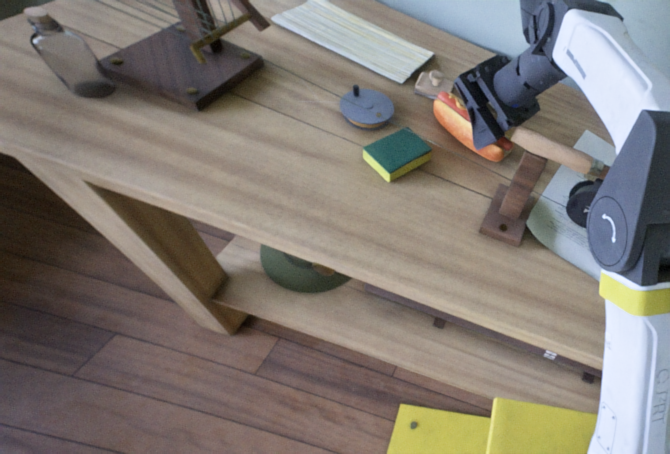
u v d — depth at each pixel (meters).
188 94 0.531
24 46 0.521
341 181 0.547
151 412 0.999
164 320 1.110
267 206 0.494
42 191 1.207
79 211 0.664
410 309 1.092
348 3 0.776
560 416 0.499
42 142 0.461
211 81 0.554
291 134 0.565
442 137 0.651
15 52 0.513
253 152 0.531
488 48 0.859
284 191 0.513
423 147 0.595
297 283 1.024
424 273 0.508
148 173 0.474
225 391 1.061
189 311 1.016
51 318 1.049
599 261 0.314
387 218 0.536
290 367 1.133
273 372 1.114
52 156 0.455
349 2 0.779
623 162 0.283
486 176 0.632
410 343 1.041
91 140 0.477
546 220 0.618
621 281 0.308
